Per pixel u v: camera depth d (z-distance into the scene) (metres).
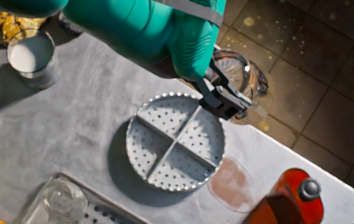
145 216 1.073
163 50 0.596
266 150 1.111
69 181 1.082
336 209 1.078
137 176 1.094
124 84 1.148
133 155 1.102
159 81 1.150
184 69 0.568
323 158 2.096
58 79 1.150
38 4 0.466
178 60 0.578
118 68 1.158
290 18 2.258
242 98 0.714
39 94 1.141
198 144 1.110
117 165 1.100
